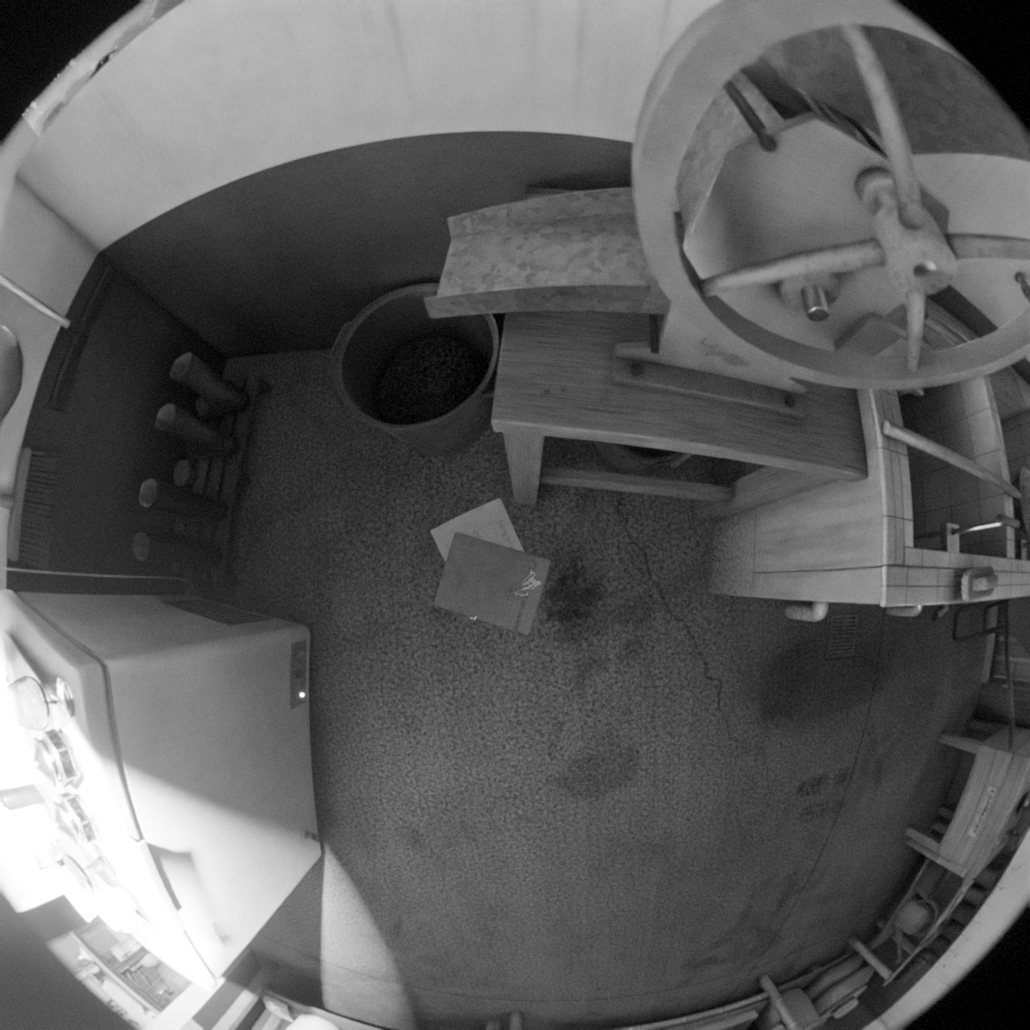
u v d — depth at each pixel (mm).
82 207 317
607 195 442
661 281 247
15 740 279
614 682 1121
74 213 314
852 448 509
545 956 953
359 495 1206
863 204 157
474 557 1171
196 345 1090
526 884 1021
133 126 208
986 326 458
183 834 429
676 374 512
